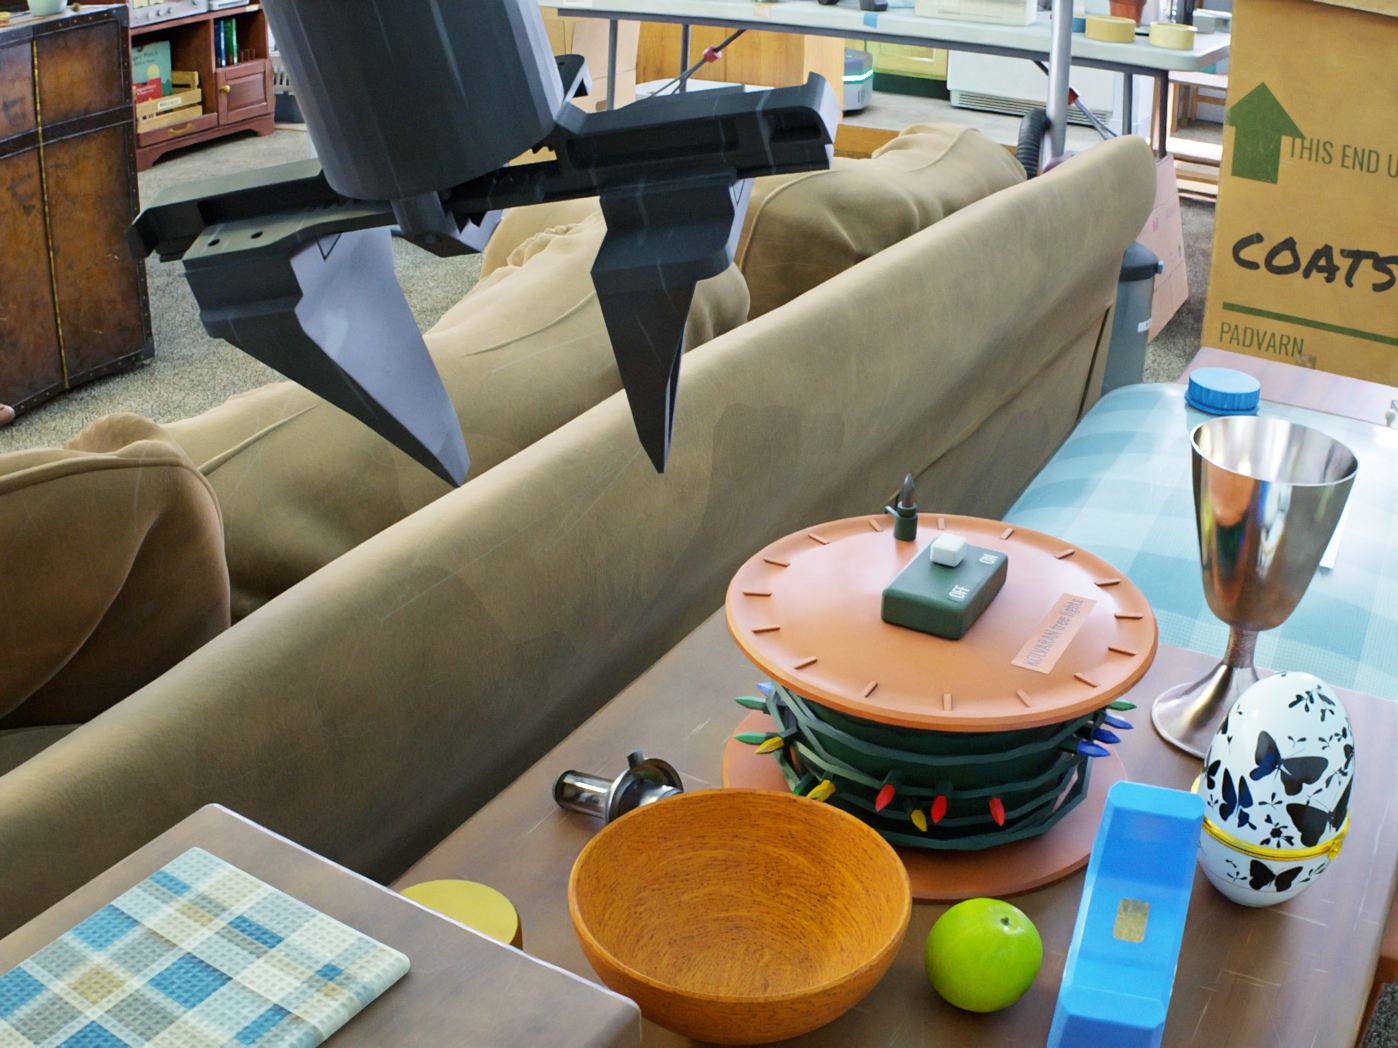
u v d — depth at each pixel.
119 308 3.322
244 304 0.349
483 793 0.837
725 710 0.736
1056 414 1.829
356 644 0.671
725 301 1.156
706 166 0.330
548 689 0.820
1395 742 0.705
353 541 0.871
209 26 5.569
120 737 0.575
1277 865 0.568
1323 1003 0.539
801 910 0.574
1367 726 0.719
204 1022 0.368
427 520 0.745
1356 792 0.668
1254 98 3.236
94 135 3.126
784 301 1.327
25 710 0.688
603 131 0.328
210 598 0.734
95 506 0.648
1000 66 6.362
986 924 0.531
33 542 0.630
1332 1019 0.531
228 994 0.378
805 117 0.326
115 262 3.277
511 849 0.635
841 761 0.632
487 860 0.627
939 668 0.600
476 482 0.800
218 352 3.537
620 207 0.331
